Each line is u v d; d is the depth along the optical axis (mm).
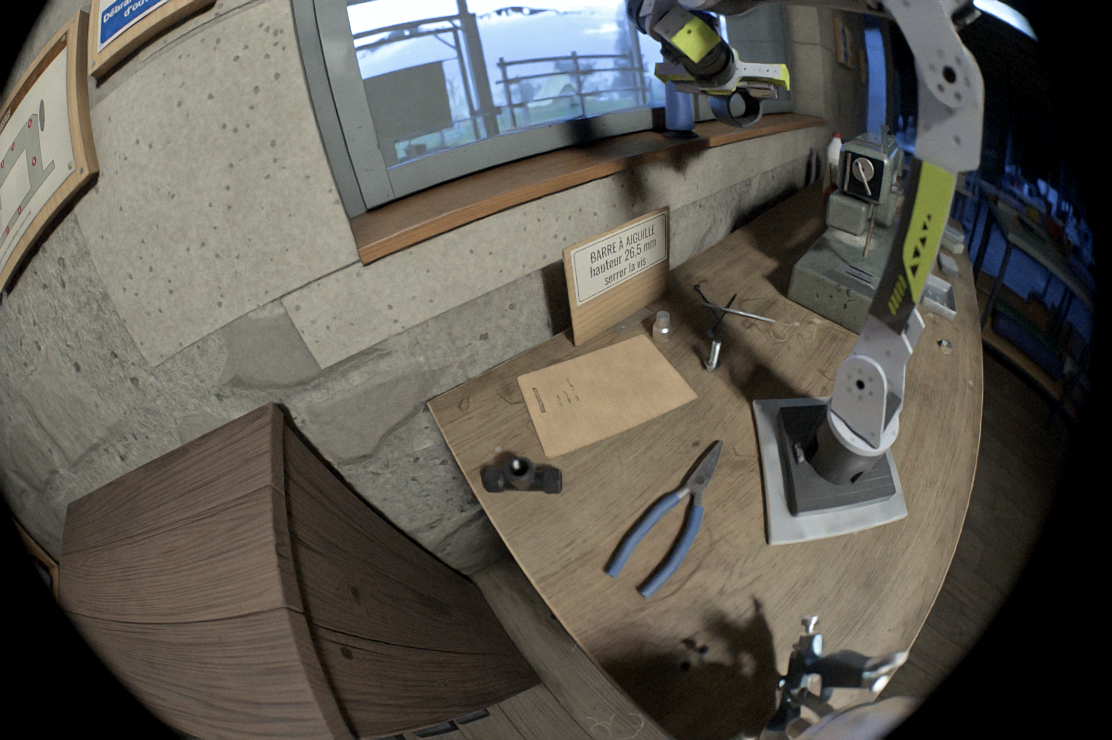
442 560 802
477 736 404
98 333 212
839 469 230
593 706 484
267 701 65
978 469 446
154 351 280
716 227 823
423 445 596
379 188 518
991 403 597
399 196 541
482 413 466
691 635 185
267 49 250
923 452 217
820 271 467
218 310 329
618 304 561
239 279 335
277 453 308
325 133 461
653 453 368
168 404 309
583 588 252
